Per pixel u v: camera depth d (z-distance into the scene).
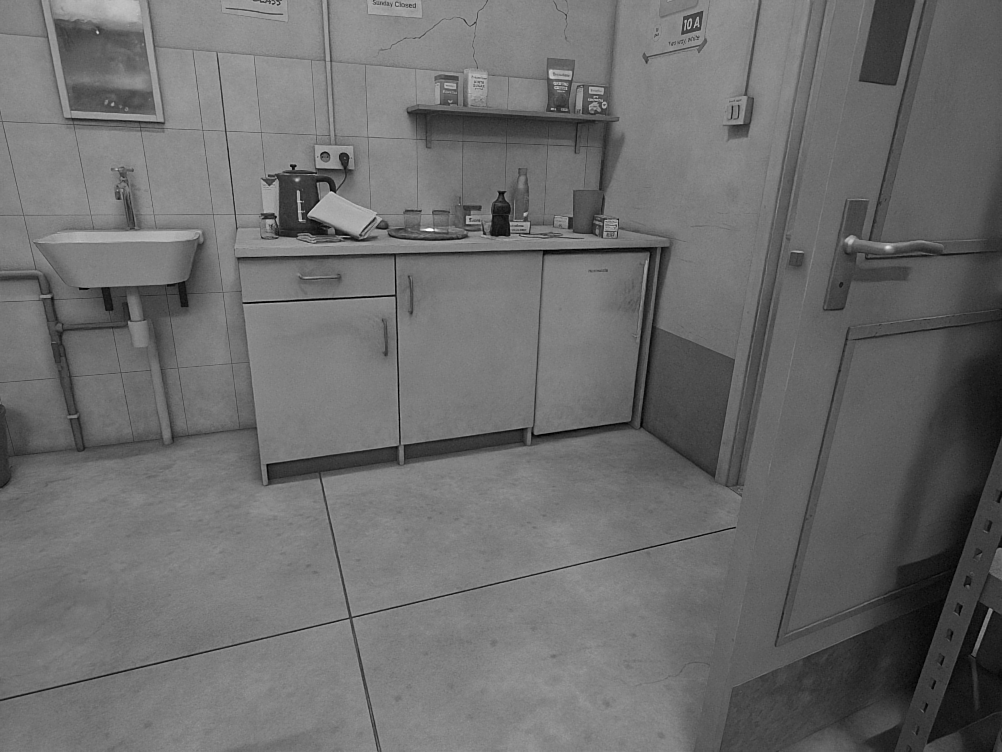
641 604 1.598
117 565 1.691
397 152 2.431
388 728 1.228
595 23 2.565
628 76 2.542
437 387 2.224
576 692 1.325
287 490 2.099
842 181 0.771
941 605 1.294
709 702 1.081
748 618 1.001
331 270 1.950
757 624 1.019
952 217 0.888
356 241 2.018
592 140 2.720
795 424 0.889
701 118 2.157
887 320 0.902
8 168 1.999
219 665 1.369
